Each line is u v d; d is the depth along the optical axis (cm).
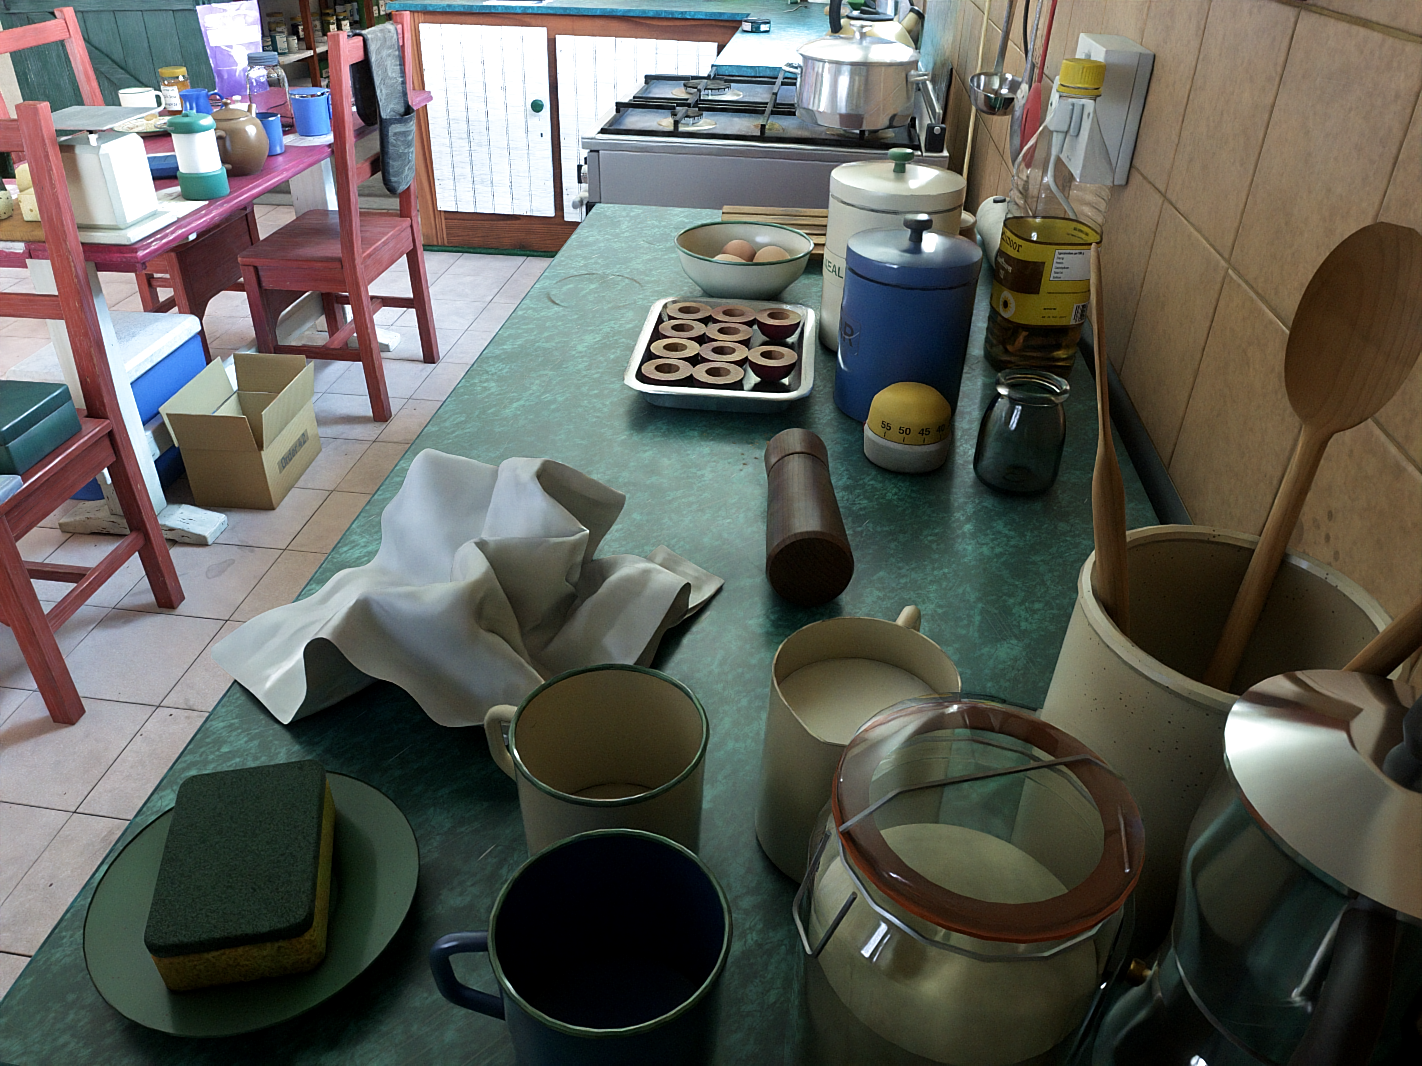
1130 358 90.0
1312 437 40.6
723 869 48.5
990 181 175.4
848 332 85.0
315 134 244.6
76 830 160.2
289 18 550.8
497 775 53.1
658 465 80.7
